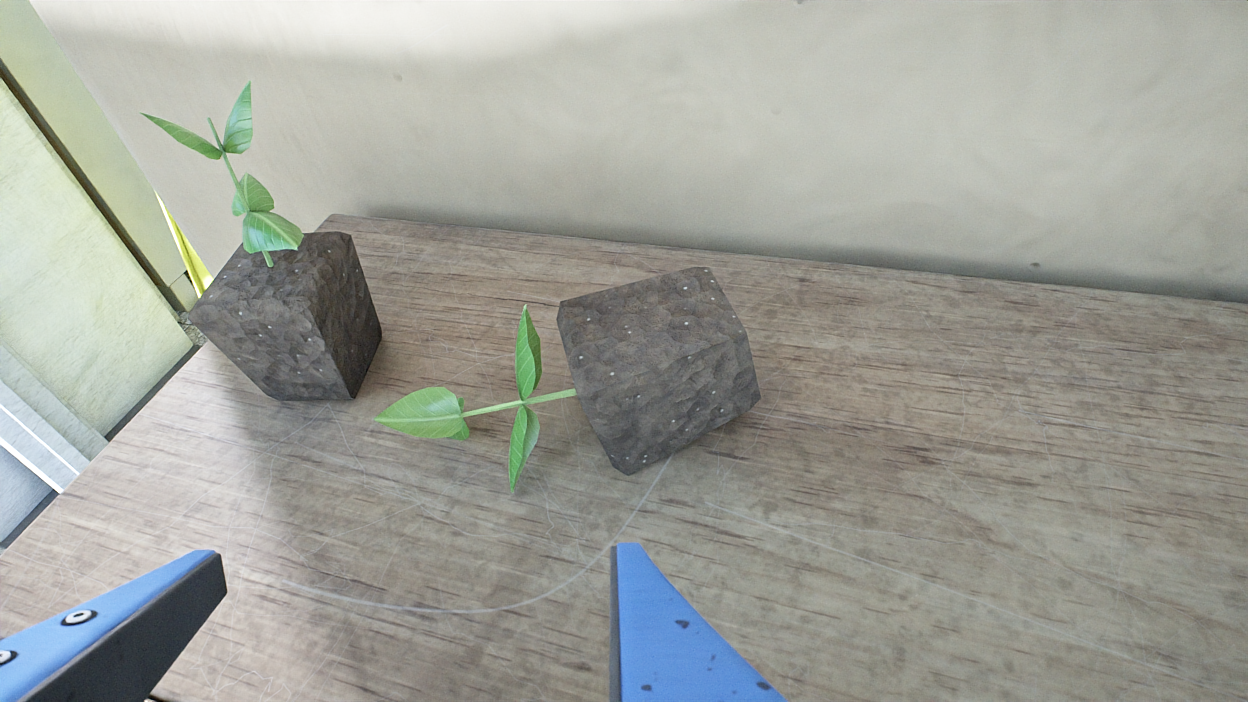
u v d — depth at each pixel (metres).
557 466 0.203
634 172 0.268
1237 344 0.207
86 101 1.395
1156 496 0.176
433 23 0.250
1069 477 0.182
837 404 0.208
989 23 0.197
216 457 0.221
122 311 1.426
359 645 0.172
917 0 0.198
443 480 0.204
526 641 0.168
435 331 0.251
